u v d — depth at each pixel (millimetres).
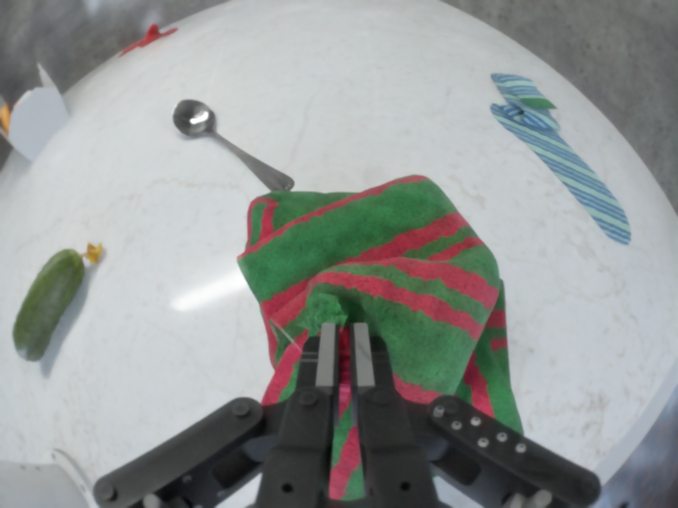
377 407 70
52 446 109
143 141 271
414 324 106
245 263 148
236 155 232
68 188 254
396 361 107
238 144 247
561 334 157
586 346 151
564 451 119
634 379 129
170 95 317
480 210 204
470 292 112
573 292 170
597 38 213
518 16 337
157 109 303
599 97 276
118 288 186
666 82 135
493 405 126
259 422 64
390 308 109
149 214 217
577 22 229
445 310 108
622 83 217
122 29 508
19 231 234
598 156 238
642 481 397
